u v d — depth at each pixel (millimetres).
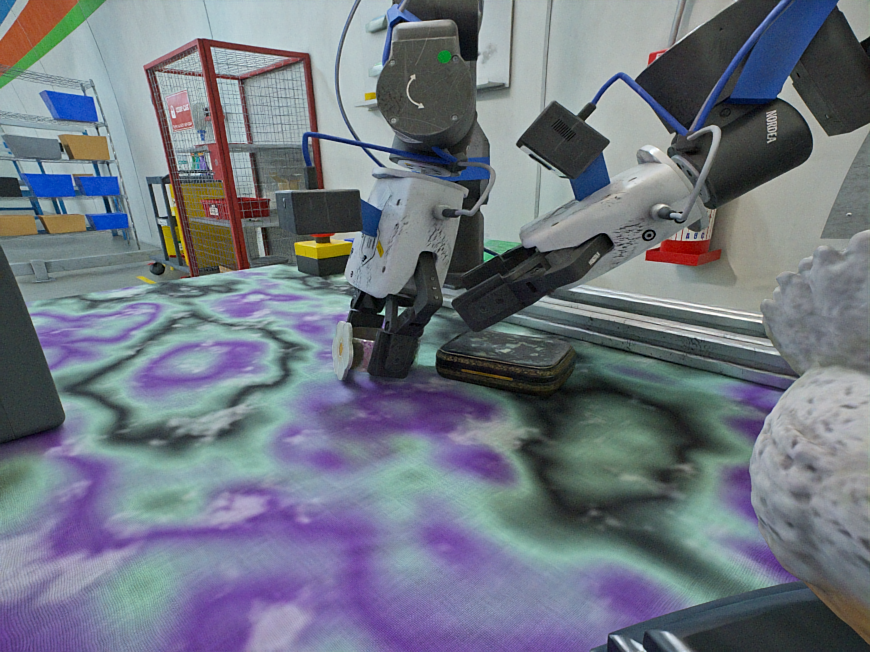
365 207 373
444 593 207
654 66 322
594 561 221
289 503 264
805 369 133
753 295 1535
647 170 322
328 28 2663
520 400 369
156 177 3733
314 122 2961
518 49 1886
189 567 225
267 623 196
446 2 345
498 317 354
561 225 323
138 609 207
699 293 1647
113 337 542
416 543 234
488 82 1904
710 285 1616
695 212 316
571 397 371
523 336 431
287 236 3645
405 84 308
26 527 258
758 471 122
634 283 1800
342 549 232
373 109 2559
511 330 523
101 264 4618
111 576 223
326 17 2651
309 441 323
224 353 483
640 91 331
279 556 229
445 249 368
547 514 250
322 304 647
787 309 133
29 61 7927
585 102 1753
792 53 299
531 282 321
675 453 298
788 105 307
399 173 362
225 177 2732
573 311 485
